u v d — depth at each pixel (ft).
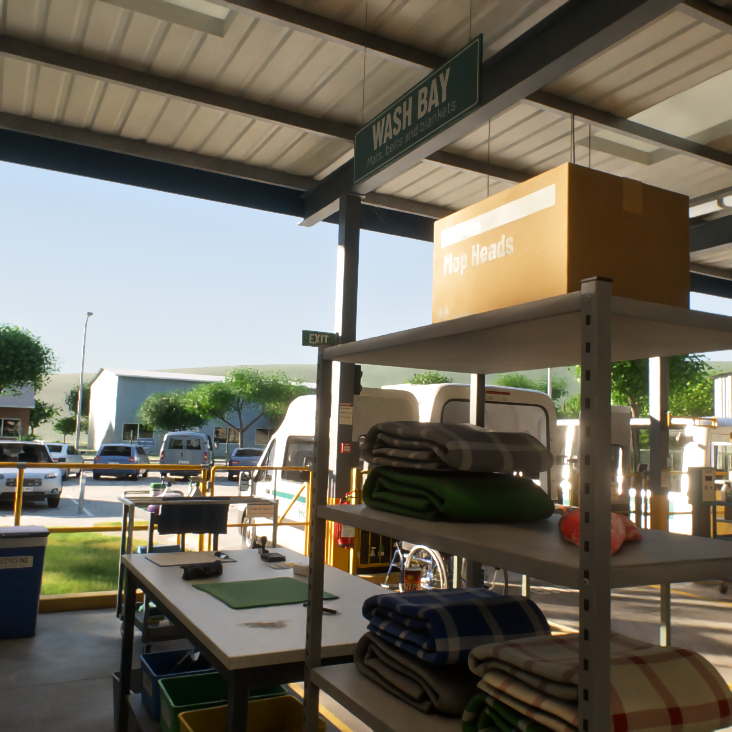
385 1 14.858
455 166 22.392
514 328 3.808
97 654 14.564
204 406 127.506
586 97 18.657
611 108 19.355
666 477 28.043
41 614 17.507
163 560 9.388
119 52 17.252
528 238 4.095
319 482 5.642
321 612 5.578
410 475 5.066
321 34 15.280
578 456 27.528
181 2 15.847
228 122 20.915
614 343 4.233
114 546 40.397
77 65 17.398
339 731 8.592
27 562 15.631
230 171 23.904
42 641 15.313
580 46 13.509
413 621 4.897
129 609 9.624
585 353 3.190
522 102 18.014
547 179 3.988
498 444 4.945
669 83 17.838
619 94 18.437
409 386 27.502
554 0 14.626
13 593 15.482
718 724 3.626
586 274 3.860
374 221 27.197
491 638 4.702
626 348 4.430
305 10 15.355
